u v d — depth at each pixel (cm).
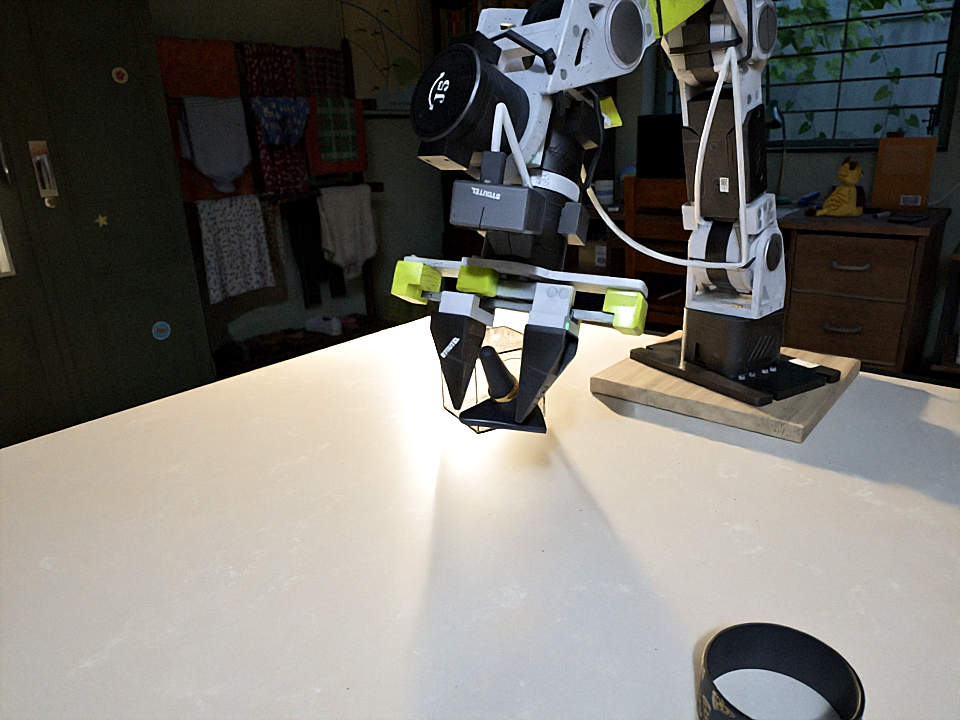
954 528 41.8
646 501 47.1
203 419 65.4
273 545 43.7
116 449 59.4
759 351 63.7
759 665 31.4
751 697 30.0
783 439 55.5
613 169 299.9
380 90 324.3
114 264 197.3
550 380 39.0
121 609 37.8
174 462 56.3
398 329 95.0
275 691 31.6
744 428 57.4
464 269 40.0
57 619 37.1
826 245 194.2
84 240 189.5
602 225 282.8
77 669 33.3
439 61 35.9
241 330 291.4
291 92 262.1
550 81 35.4
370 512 47.3
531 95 36.8
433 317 40.7
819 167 246.1
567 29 35.3
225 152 233.0
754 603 36.1
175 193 207.5
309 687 31.8
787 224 198.1
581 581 38.8
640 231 221.0
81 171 185.2
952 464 49.9
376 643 34.6
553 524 44.8
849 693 27.7
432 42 344.9
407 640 34.7
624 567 39.9
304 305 315.0
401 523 45.7
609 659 32.8
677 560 40.3
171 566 41.8
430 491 49.8
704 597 36.9
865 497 46.0
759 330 62.7
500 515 46.2
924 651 31.9
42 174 177.5
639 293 37.7
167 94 212.2
